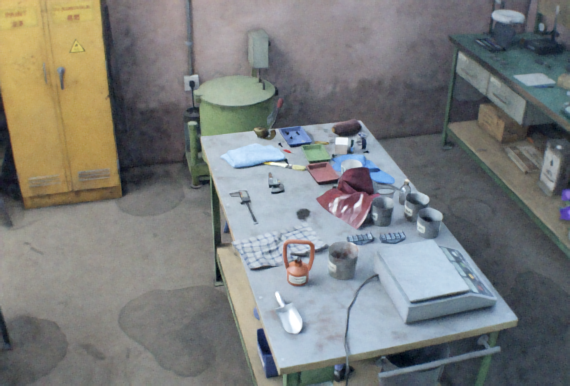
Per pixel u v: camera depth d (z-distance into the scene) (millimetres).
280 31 4027
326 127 3014
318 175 2642
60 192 3789
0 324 2799
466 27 4332
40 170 3684
